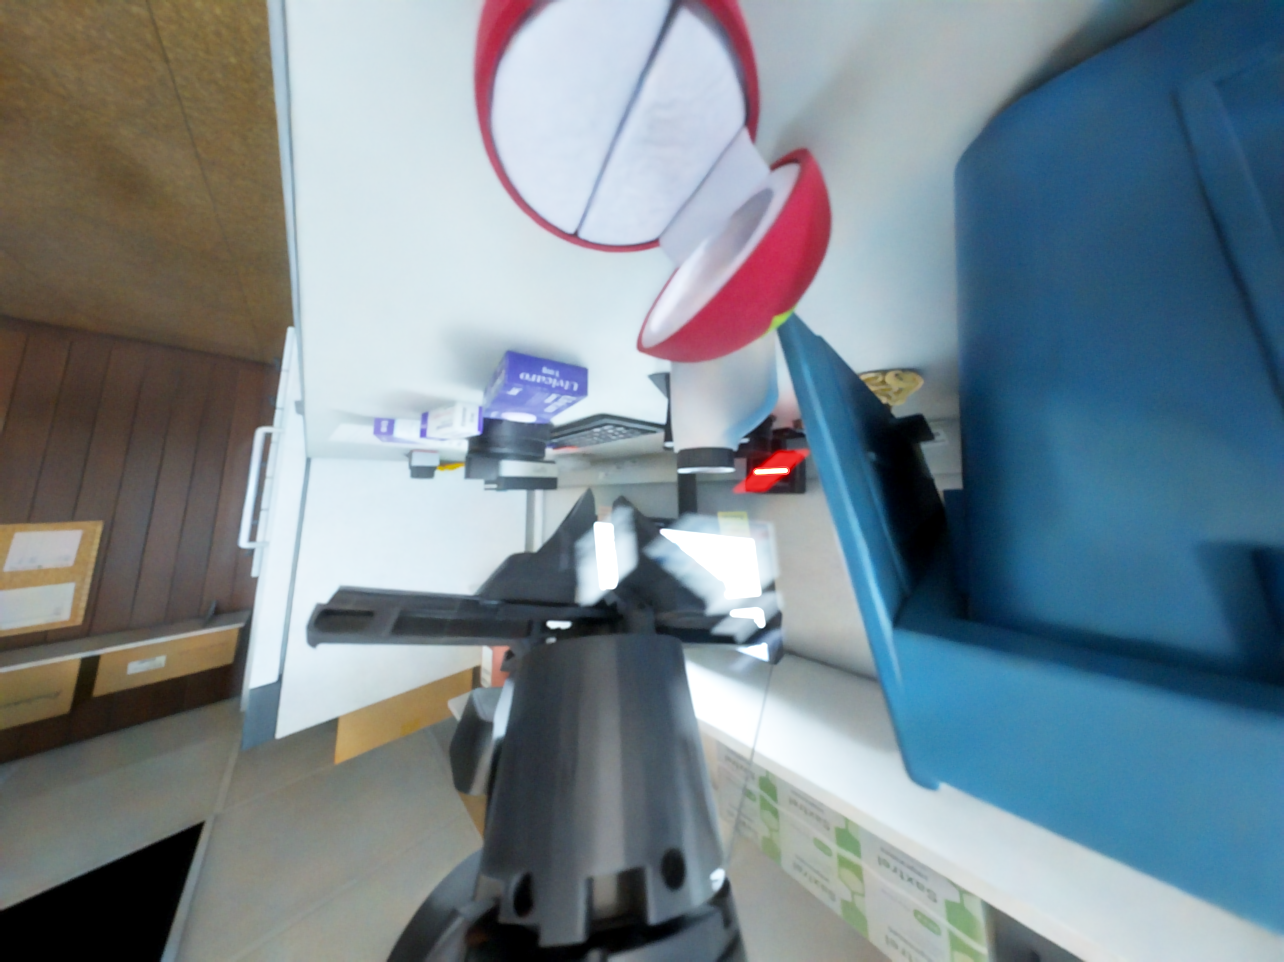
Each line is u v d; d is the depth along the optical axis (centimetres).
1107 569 5.9
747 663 56.5
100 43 56.8
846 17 6.7
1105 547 6.0
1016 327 7.3
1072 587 6.2
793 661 57.1
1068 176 7.1
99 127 69.7
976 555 7.7
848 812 31.2
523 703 8.9
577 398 25.7
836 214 11.5
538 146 6.7
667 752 7.9
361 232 12.2
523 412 30.0
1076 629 6.0
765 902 49.3
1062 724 5.2
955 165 9.8
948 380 29.4
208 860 96.9
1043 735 5.3
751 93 6.1
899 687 6.6
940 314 18.2
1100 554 6.0
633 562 15.6
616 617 11.3
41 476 144.1
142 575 159.1
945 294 16.4
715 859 7.0
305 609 85.7
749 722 42.2
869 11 6.6
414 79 7.7
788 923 46.8
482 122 6.2
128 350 162.8
